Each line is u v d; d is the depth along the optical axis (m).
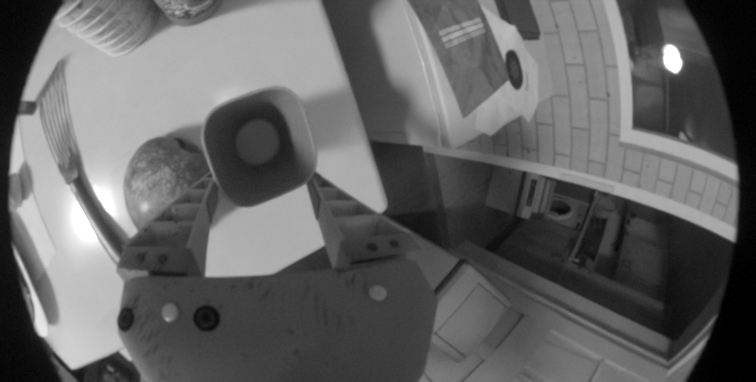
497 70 0.350
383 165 1.286
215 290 0.051
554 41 0.458
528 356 0.764
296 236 0.244
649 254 1.051
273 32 0.175
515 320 1.001
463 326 0.736
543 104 0.627
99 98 0.088
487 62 0.330
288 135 0.174
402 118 0.403
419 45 0.277
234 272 0.214
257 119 0.191
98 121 0.094
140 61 0.108
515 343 0.868
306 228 0.248
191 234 0.072
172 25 0.115
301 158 0.154
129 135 0.123
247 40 0.165
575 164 0.606
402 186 1.390
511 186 1.675
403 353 0.051
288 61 0.193
